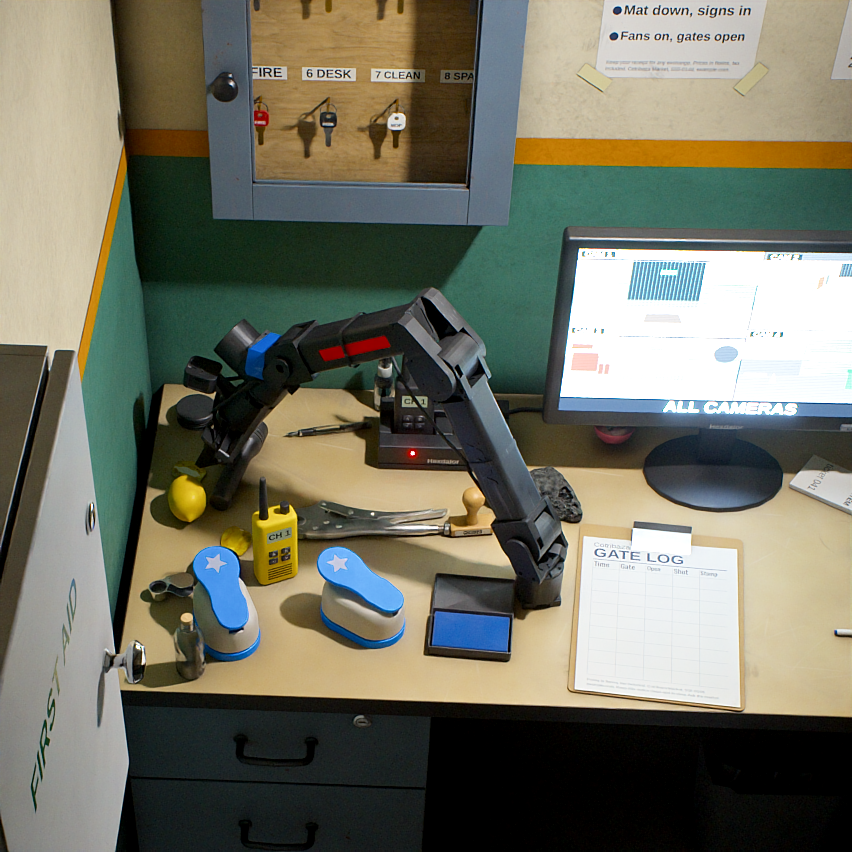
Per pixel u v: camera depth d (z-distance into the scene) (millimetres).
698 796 3032
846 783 2805
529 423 2686
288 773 2486
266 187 2387
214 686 2334
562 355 2437
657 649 2367
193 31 2330
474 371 2267
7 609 1073
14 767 1074
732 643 2373
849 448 2641
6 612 1071
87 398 2180
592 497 2574
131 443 2568
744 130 2393
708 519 2541
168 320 2667
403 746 2430
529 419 2692
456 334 2259
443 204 2392
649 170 2441
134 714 2411
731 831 2940
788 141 2401
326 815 2552
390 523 2517
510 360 2687
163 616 2420
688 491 2565
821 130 2388
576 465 2621
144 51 2355
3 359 1233
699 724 2317
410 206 2397
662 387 2467
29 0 1782
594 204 2484
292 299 2627
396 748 2434
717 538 2511
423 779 2480
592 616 2408
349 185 2383
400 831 2570
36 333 1861
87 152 2137
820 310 2362
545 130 2406
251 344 2434
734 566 2468
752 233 2303
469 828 3097
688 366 2438
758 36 2296
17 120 1740
